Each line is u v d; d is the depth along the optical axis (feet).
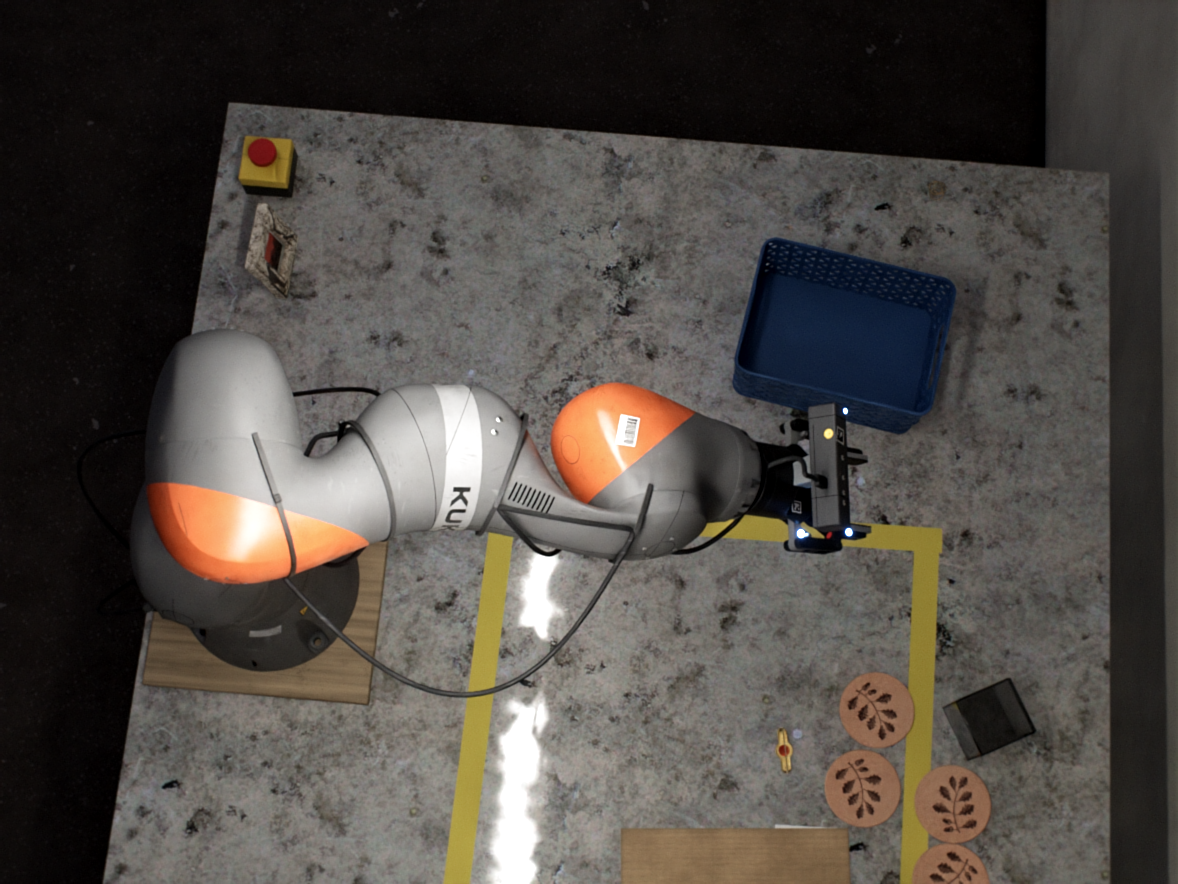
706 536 7.173
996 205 7.602
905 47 10.876
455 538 7.173
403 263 7.526
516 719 6.958
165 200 10.579
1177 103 8.098
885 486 7.235
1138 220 8.569
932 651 7.035
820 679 7.003
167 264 10.458
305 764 6.907
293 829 6.834
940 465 7.261
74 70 10.835
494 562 7.143
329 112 7.735
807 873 6.770
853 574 7.127
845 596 7.101
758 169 7.653
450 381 7.370
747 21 10.930
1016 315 7.454
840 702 6.962
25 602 9.863
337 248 7.546
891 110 10.750
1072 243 7.550
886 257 7.532
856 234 7.563
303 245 7.550
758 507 5.246
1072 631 7.059
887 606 7.089
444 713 6.965
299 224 7.579
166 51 10.872
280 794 6.873
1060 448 7.282
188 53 10.868
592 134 7.702
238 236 7.563
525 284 7.497
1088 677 7.004
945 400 7.344
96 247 10.490
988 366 7.387
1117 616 8.380
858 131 10.709
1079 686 6.994
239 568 4.471
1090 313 7.456
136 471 10.085
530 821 6.842
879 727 6.931
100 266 10.455
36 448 10.126
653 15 10.943
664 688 6.993
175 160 10.656
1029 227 7.572
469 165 7.660
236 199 7.613
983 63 10.843
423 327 7.440
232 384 4.463
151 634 7.015
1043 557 7.147
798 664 7.021
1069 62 10.223
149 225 10.532
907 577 7.124
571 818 6.845
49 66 10.843
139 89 10.796
